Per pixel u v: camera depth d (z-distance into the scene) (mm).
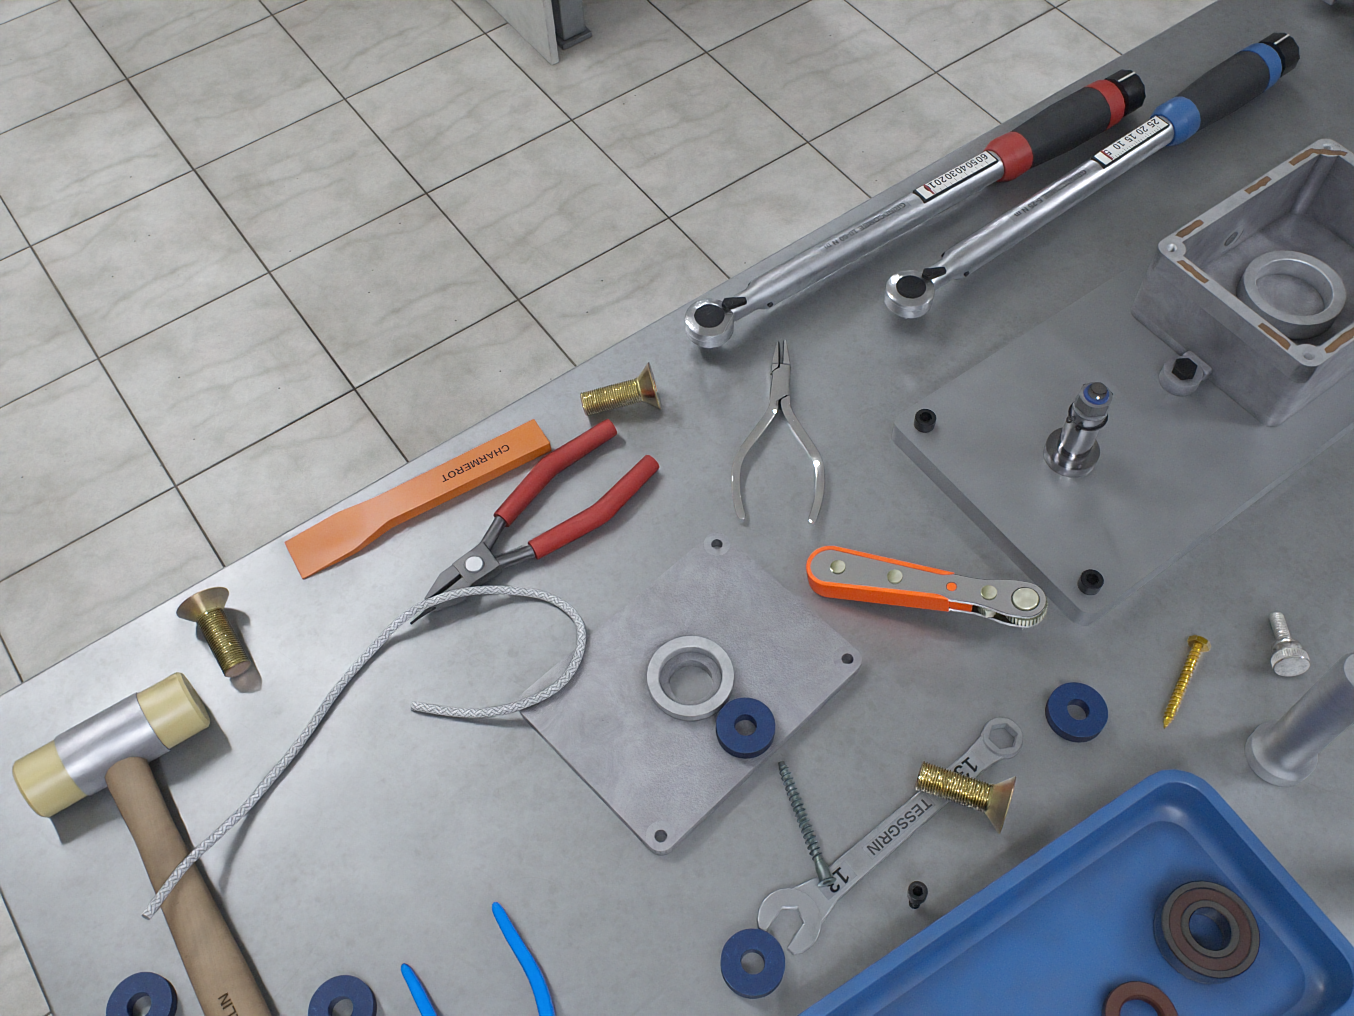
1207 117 906
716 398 814
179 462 1892
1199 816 653
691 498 774
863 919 640
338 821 674
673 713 685
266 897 653
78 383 1976
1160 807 659
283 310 2043
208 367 1986
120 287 2079
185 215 2161
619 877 654
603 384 822
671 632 718
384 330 2016
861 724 694
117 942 643
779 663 706
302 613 740
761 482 779
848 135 2221
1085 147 924
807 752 687
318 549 759
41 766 659
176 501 1856
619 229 2117
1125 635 718
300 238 2126
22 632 1749
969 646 717
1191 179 904
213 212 2163
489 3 2432
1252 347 746
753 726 687
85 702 714
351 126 2267
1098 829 638
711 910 644
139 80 2347
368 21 2419
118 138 2266
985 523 748
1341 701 592
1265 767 664
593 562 752
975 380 796
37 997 1494
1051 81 2280
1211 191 898
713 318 816
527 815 673
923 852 657
